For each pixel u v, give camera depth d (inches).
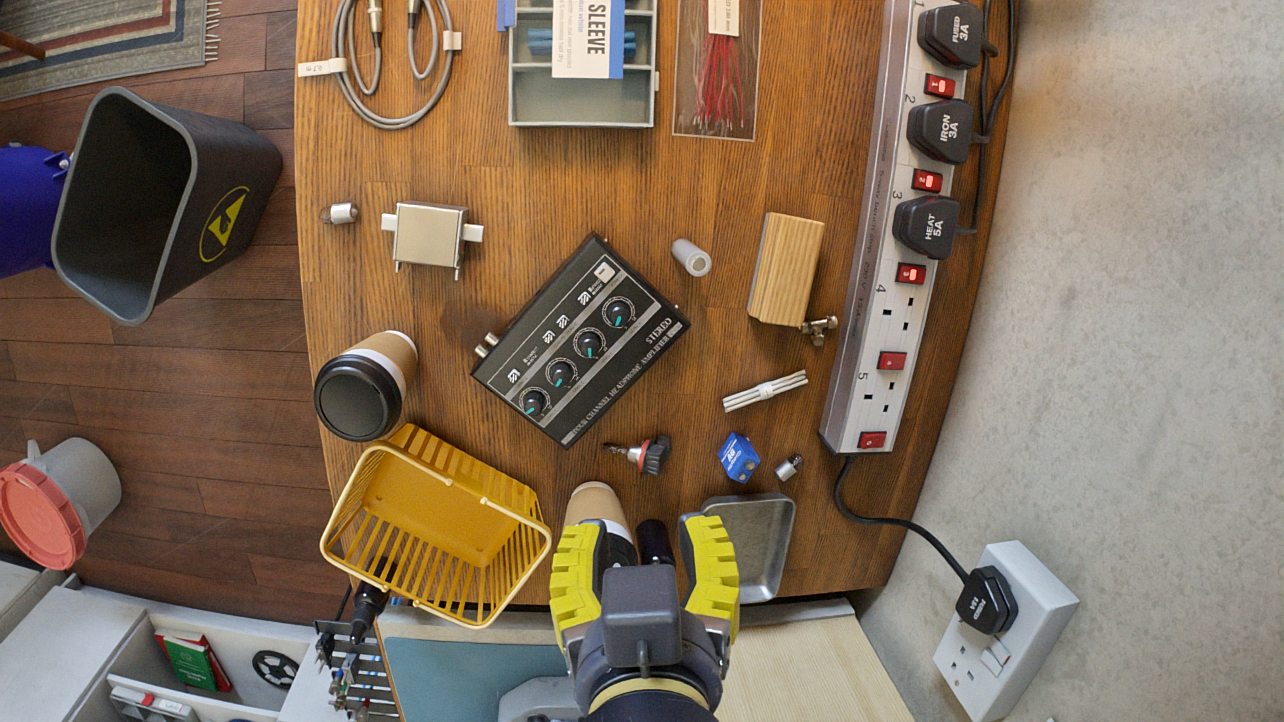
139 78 35.36
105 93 23.85
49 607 44.95
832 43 15.60
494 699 24.05
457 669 23.06
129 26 33.33
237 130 35.12
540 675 23.65
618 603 5.91
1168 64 10.19
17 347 41.35
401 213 15.06
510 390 17.22
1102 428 13.31
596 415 17.83
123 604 49.69
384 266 16.63
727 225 17.40
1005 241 17.74
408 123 15.05
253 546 52.91
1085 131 13.60
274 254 42.82
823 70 15.90
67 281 27.34
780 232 16.38
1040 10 14.62
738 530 21.11
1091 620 12.68
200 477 49.39
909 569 22.67
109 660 42.46
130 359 43.99
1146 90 11.10
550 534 17.16
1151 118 11.10
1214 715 7.98
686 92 15.80
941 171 15.76
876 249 16.63
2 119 33.26
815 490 21.50
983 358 18.99
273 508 51.46
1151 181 11.40
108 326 42.51
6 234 28.66
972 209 18.03
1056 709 13.16
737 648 22.57
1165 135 10.72
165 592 54.24
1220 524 9.10
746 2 14.95
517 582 17.69
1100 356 13.51
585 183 16.48
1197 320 10.20
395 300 17.06
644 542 19.88
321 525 52.72
